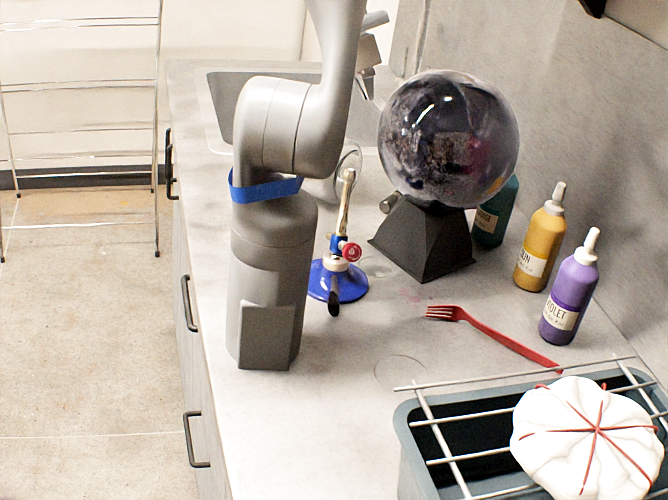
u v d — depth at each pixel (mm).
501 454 695
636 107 884
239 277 731
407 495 617
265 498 639
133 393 1900
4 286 2191
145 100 2674
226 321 792
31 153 2653
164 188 2888
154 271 2396
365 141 1611
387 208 1123
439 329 898
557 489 512
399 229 1003
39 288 2215
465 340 886
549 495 676
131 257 2445
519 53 1176
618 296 949
